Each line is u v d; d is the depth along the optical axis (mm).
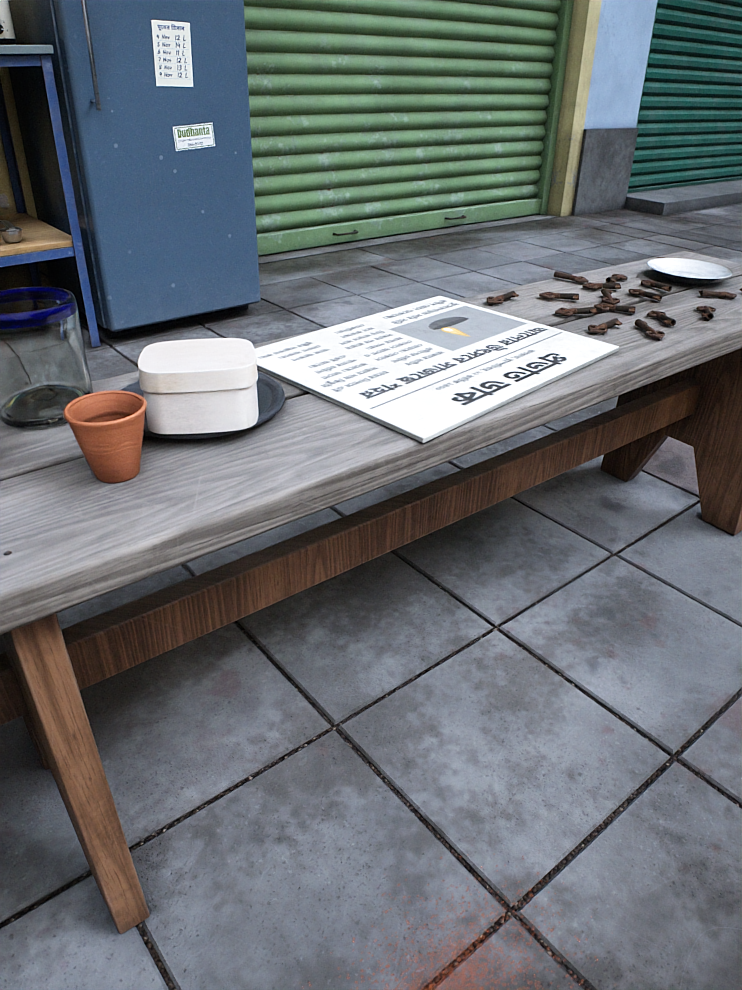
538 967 651
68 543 485
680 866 739
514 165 3732
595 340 846
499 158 3663
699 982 640
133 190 1881
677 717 912
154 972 641
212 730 882
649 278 1133
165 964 649
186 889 710
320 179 3038
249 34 2591
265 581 775
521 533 1266
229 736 875
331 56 2838
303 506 567
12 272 2305
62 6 1597
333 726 898
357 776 830
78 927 673
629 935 678
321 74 2849
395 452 609
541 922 689
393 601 1101
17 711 647
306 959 655
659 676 974
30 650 489
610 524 1298
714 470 1261
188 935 671
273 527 557
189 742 865
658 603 1107
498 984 638
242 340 655
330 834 766
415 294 2548
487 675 972
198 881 717
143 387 580
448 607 1091
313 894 709
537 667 987
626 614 1084
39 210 2200
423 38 3073
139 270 1985
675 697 941
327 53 2825
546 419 726
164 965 649
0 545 481
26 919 677
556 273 1104
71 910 687
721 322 942
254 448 608
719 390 1207
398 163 3271
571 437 1039
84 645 663
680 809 798
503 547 1229
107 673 694
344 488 587
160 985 631
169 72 1808
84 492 542
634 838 767
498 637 1037
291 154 2919
